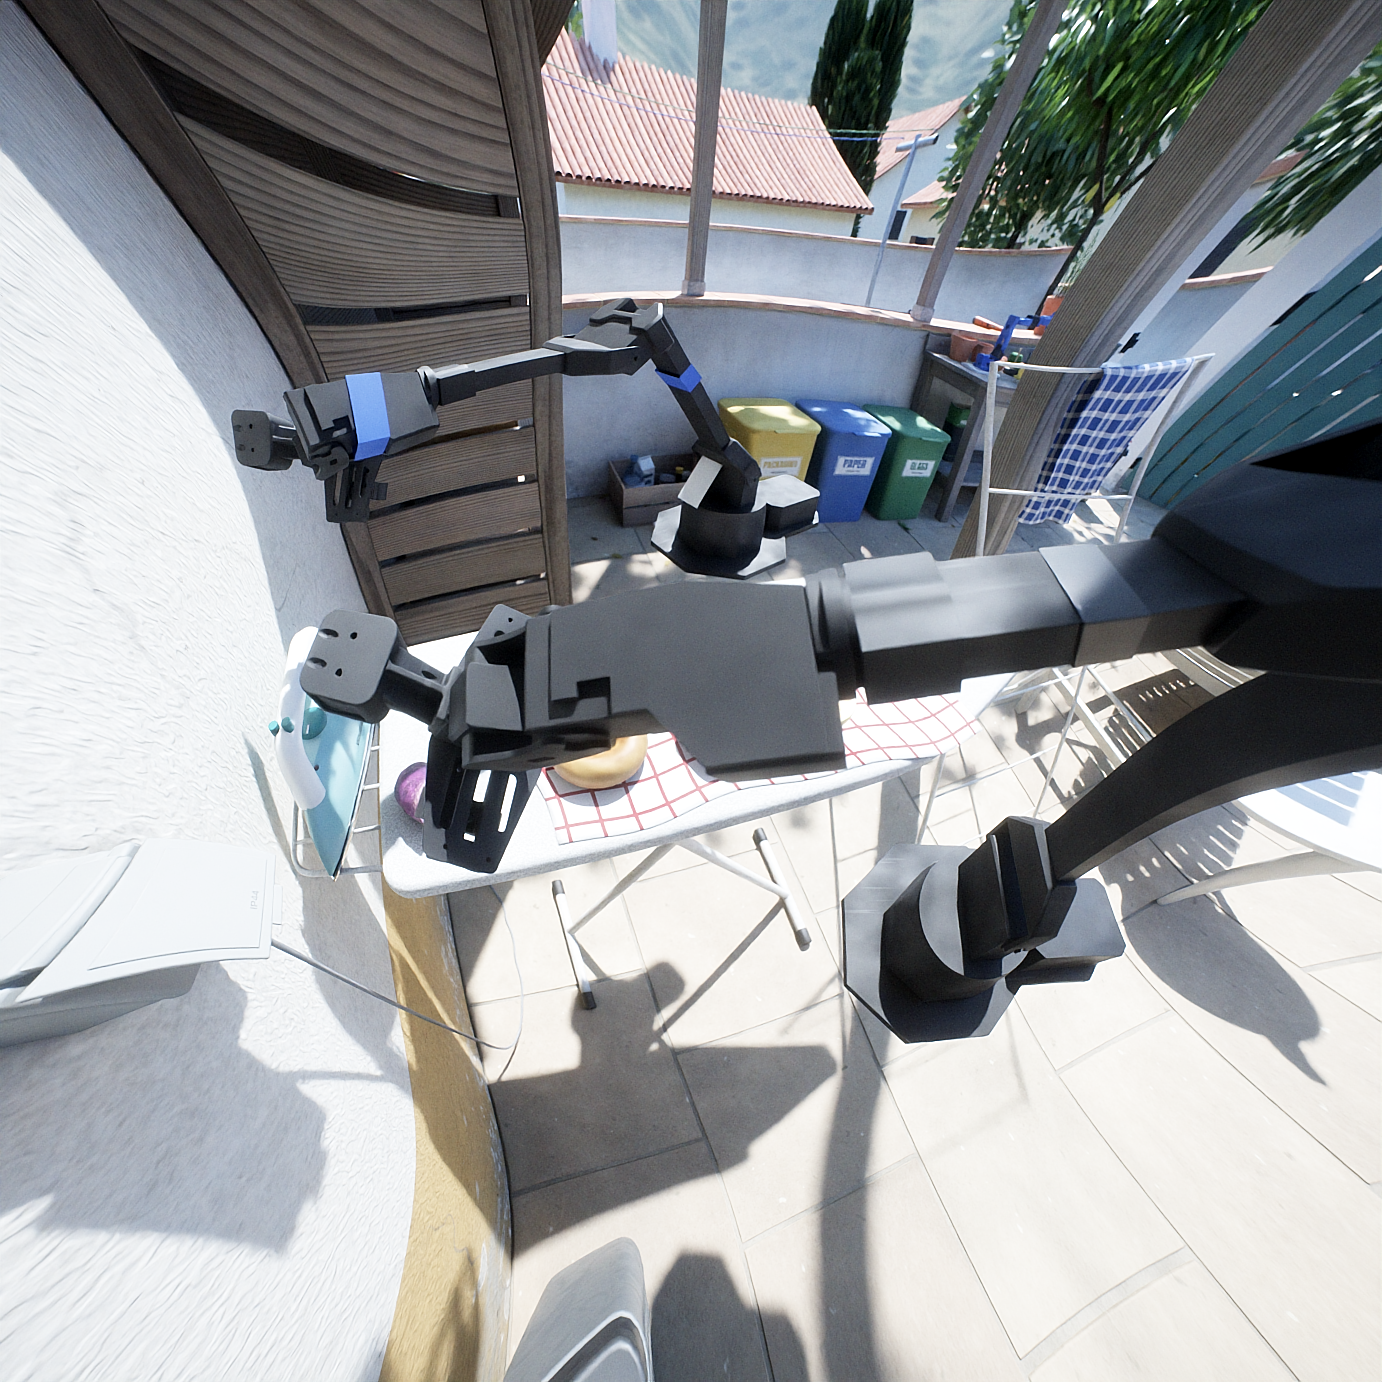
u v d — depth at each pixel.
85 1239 0.295
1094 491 0.997
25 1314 0.284
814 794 0.574
